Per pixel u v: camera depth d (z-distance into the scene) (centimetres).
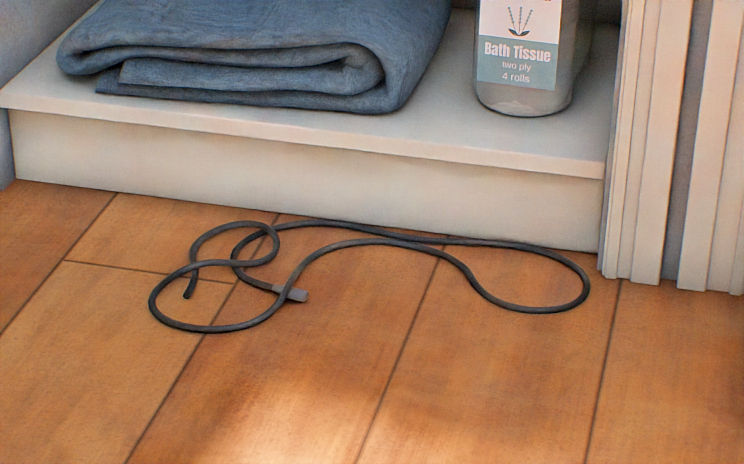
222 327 150.8
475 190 164.8
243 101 168.0
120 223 170.0
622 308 156.0
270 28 165.0
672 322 153.8
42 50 181.7
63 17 186.3
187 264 162.5
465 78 175.8
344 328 152.2
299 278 160.3
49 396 141.7
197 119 166.7
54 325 152.0
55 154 175.6
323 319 153.5
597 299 157.4
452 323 153.2
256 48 165.6
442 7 181.9
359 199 168.8
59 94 170.7
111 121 171.6
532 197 163.6
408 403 141.4
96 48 169.4
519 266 162.9
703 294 158.5
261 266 162.3
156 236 167.6
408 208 167.9
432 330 152.0
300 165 168.5
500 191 164.2
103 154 174.0
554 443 136.4
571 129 164.4
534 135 163.1
